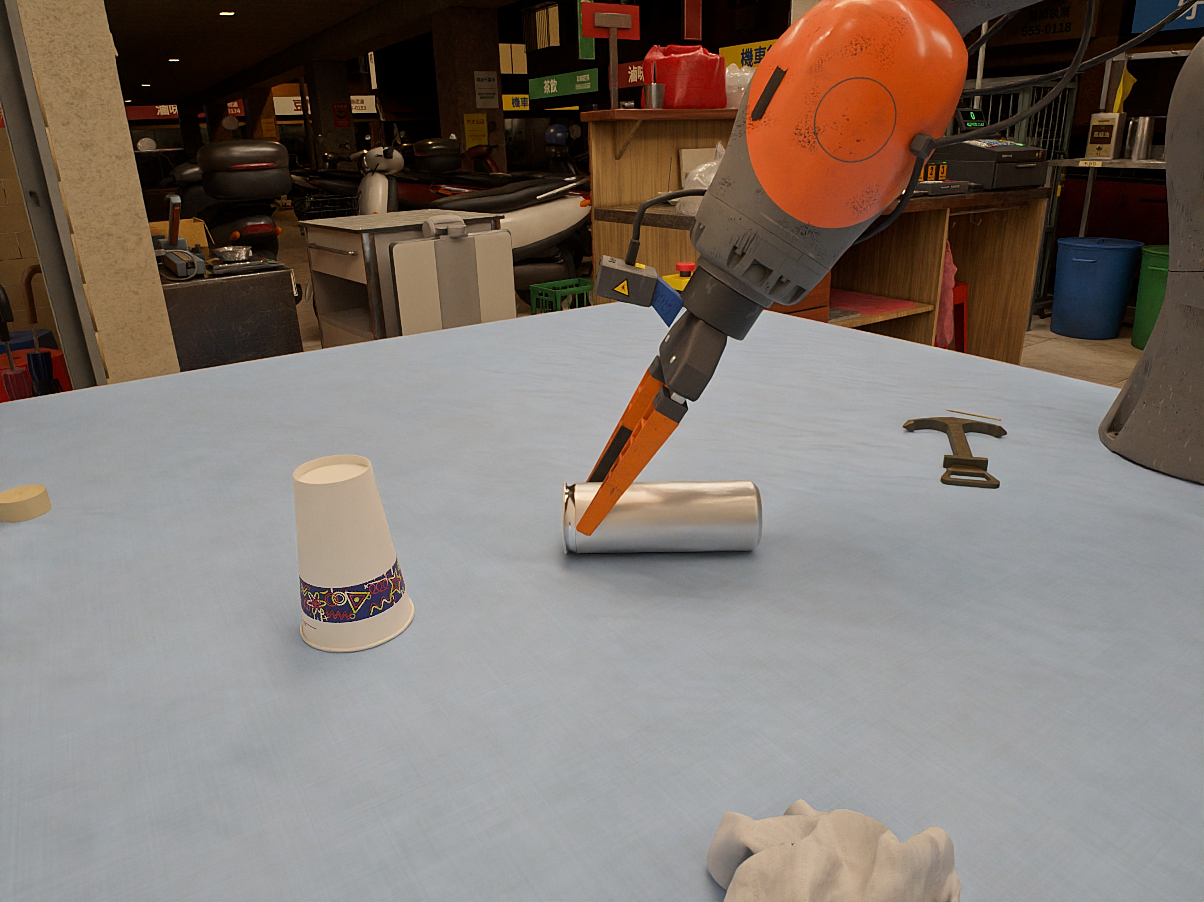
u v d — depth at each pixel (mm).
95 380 1733
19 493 756
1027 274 3227
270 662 526
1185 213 736
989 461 805
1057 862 359
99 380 1689
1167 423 758
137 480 831
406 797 412
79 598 608
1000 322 3375
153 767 436
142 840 388
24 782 425
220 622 572
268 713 477
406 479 811
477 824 394
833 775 417
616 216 2530
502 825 393
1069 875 352
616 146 2594
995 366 1129
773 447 861
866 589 587
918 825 383
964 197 2776
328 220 2238
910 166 497
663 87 2481
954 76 467
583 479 796
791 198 501
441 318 2037
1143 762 413
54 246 1619
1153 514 682
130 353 1708
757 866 317
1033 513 693
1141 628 526
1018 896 343
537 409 1010
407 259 1937
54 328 3262
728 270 534
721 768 425
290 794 416
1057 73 569
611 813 398
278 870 370
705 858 371
